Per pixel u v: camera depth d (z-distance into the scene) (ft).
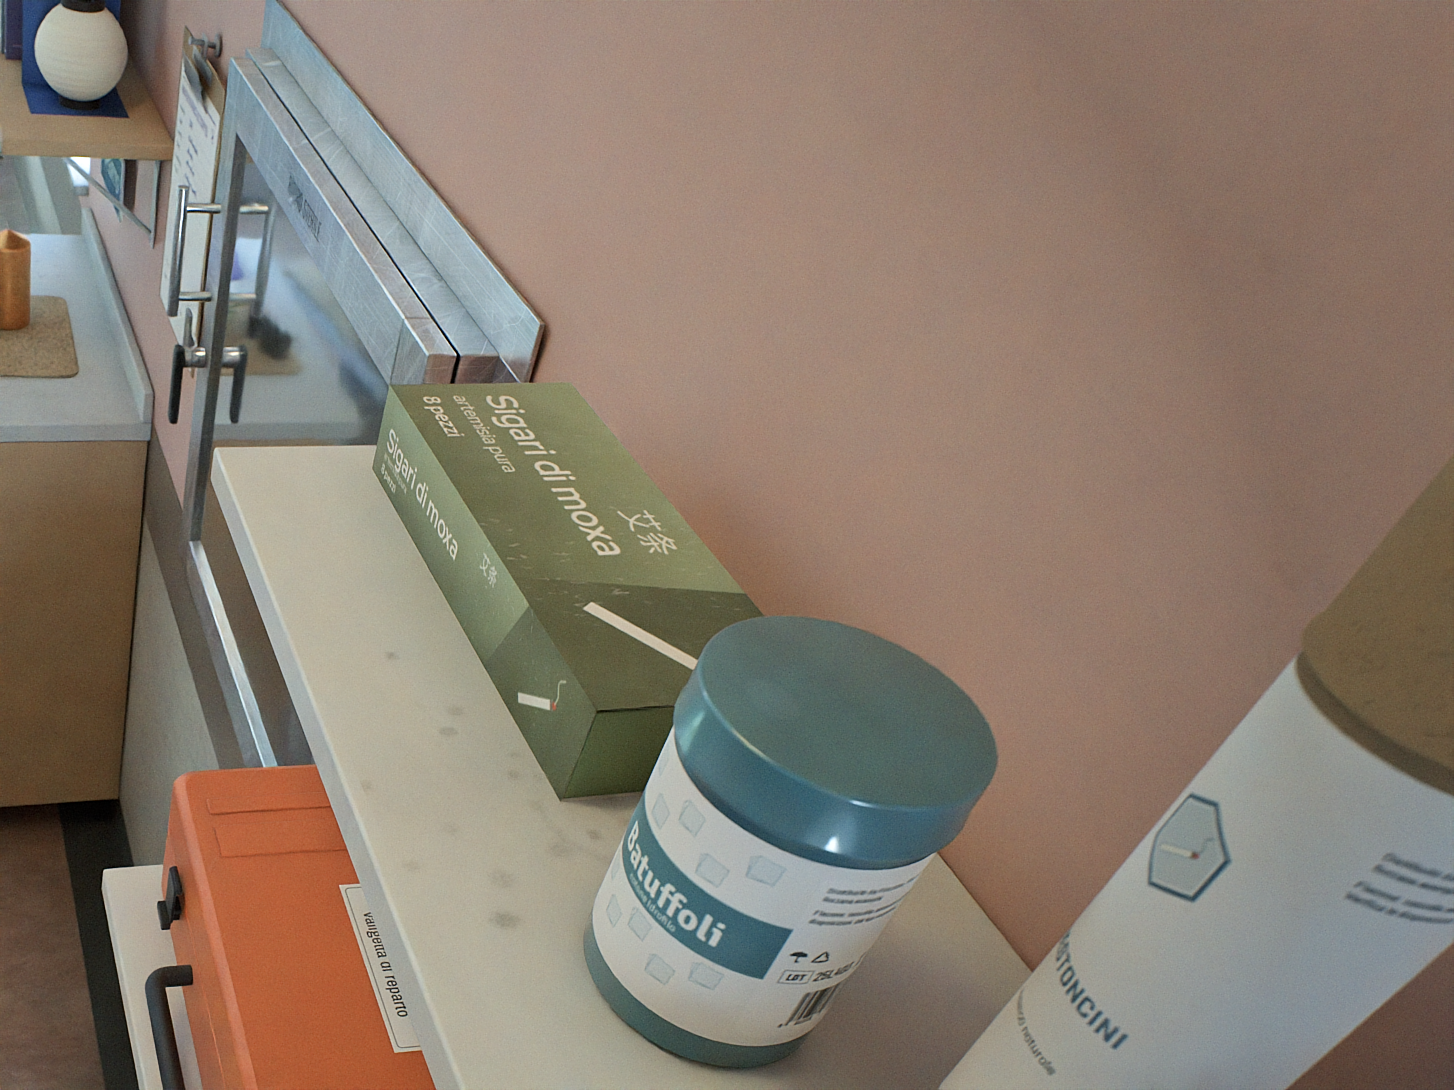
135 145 5.626
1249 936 0.947
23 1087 7.117
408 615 1.913
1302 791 0.895
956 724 1.210
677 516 1.900
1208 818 0.965
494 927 1.496
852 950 1.268
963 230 1.579
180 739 6.314
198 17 5.158
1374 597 0.848
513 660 1.755
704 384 2.098
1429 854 0.854
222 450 2.195
